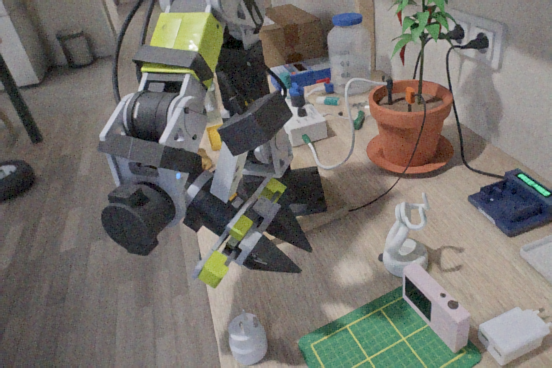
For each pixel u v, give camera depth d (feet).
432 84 2.714
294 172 2.615
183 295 5.748
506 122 2.681
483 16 2.628
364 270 2.013
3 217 7.648
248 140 1.306
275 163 2.193
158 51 1.522
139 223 1.340
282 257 1.544
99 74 13.932
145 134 1.459
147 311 5.575
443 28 3.046
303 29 4.572
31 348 5.254
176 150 1.378
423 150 2.586
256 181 2.247
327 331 1.741
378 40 4.066
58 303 5.828
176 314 5.492
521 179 2.291
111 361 5.002
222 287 2.003
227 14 1.614
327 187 2.502
